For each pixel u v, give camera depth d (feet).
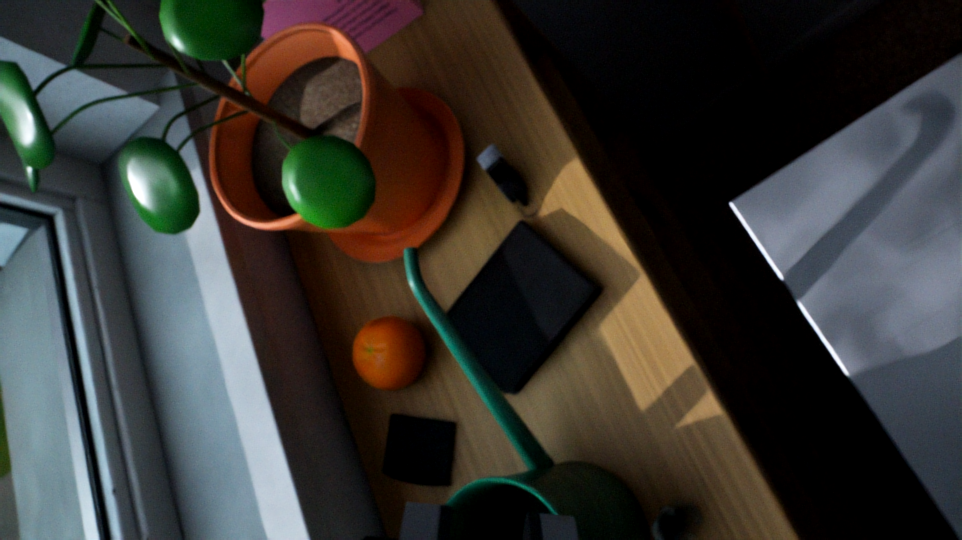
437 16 2.378
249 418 1.963
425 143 2.096
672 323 1.804
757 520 1.623
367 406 2.217
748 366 3.504
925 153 1.603
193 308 2.160
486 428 2.002
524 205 2.054
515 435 1.727
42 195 2.309
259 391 1.963
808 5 4.482
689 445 1.727
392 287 2.256
